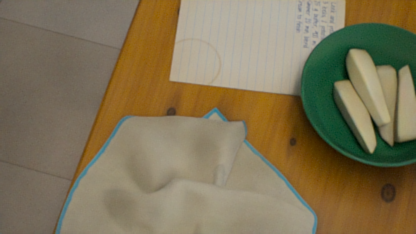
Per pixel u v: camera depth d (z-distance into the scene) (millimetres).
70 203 802
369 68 832
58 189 1605
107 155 822
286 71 875
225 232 768
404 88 827
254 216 778
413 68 848
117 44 1749
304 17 905
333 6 913
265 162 827
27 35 1750
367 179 826
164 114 849
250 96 862
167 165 806
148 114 848
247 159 829
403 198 819
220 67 874
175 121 820
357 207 813
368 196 819
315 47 822
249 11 906
